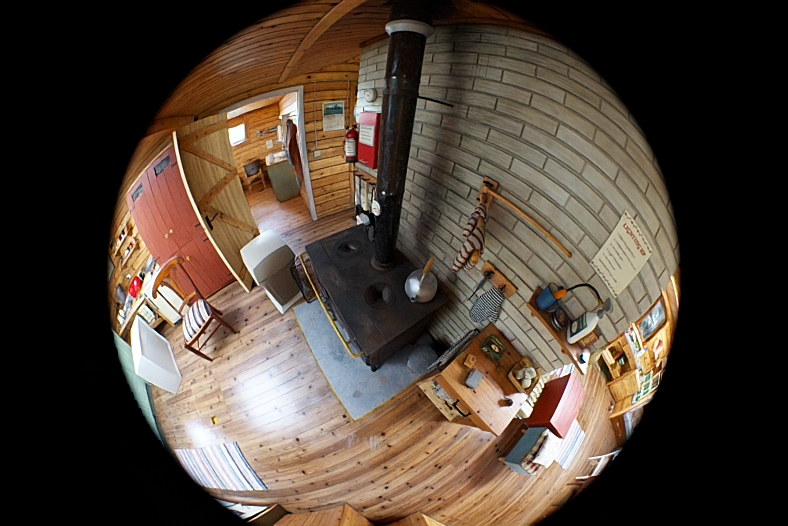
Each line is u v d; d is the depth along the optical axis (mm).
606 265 316
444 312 1341
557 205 439
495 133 489
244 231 1644
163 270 645
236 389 1021
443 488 690
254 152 2929
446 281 1175
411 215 1176
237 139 2360
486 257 831
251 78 435
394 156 575
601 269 340
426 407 1234
